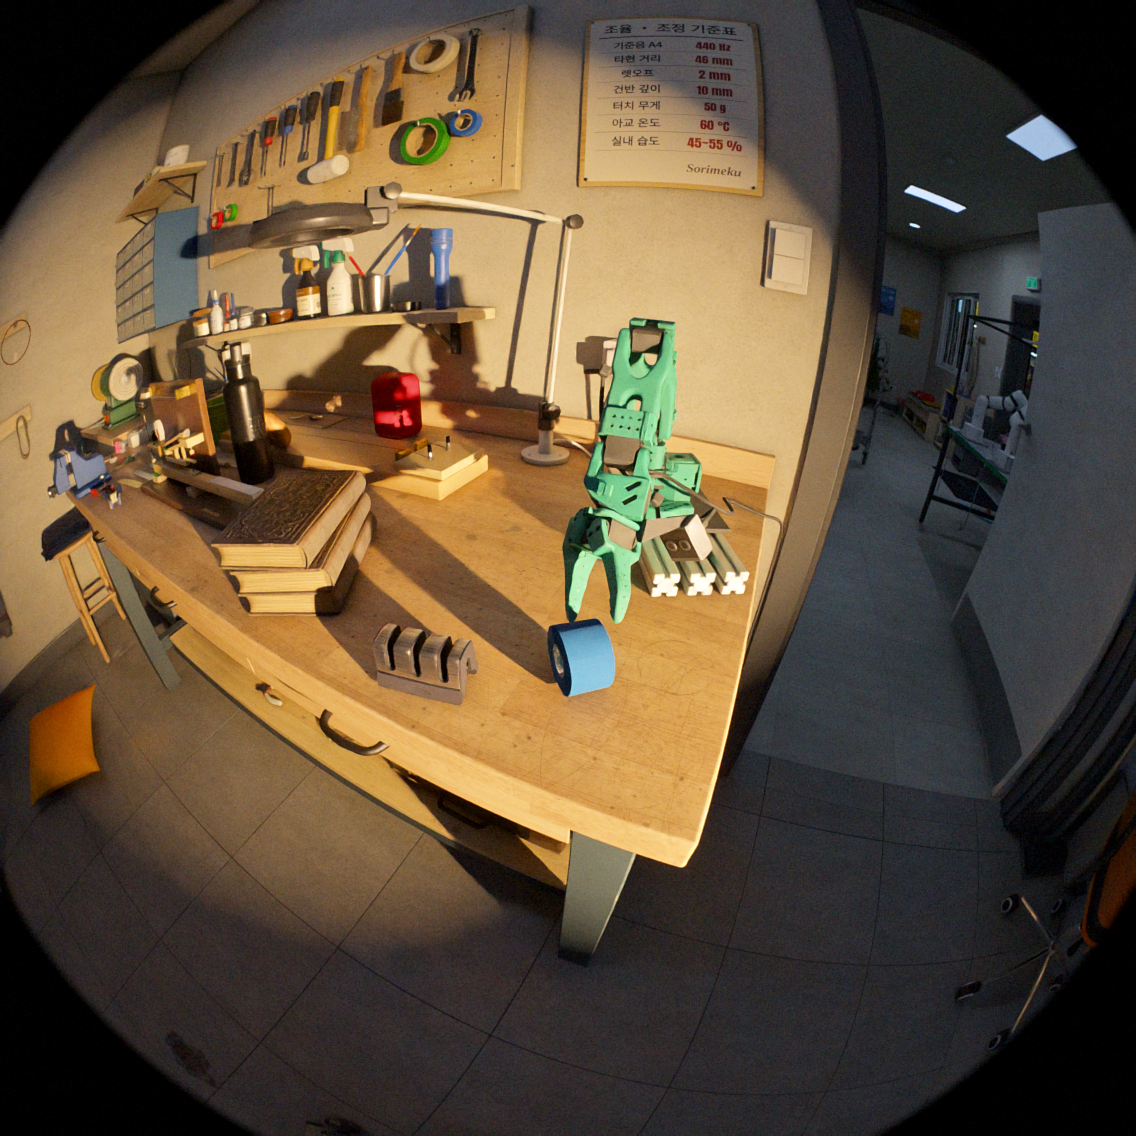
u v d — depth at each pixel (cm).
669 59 48.4
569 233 68.2
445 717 38.4
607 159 64.2
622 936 87.0
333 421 111.3
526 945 84.6
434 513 69.1
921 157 192.2
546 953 83.1
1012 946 51.6
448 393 102.0
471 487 77.2
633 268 74.2
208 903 75.5
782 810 114.7
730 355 75.4
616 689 42.0
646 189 65.6
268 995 59.5
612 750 36.3
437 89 62.7
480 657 44.7
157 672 128.5
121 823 83.7
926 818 104.1
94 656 138.0
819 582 212.0
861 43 29.5
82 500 74.7
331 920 82.8
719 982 74.9
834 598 201.2
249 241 43.9
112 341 128.7
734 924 87.8
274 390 123.3
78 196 62.0
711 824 112.6
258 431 74.2
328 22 51.7
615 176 65.6
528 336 88.3
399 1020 64.0
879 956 71.0
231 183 87.3
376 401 91.5
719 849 106.1
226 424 96.7
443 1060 56.6
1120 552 63.1
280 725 109.8
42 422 103.8
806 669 162.8
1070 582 90.8
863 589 207.9
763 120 50.3
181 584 51.0
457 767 36.3
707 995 72.3
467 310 79.9
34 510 109.7
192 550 58.1
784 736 137.2
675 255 70.2
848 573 219.6
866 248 55.3
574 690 38.6
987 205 206.6
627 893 96.7
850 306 61.6
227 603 48.7
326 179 78.5
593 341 83.9
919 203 304.9
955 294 445.6
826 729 138.5
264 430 75.8
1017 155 90.0
